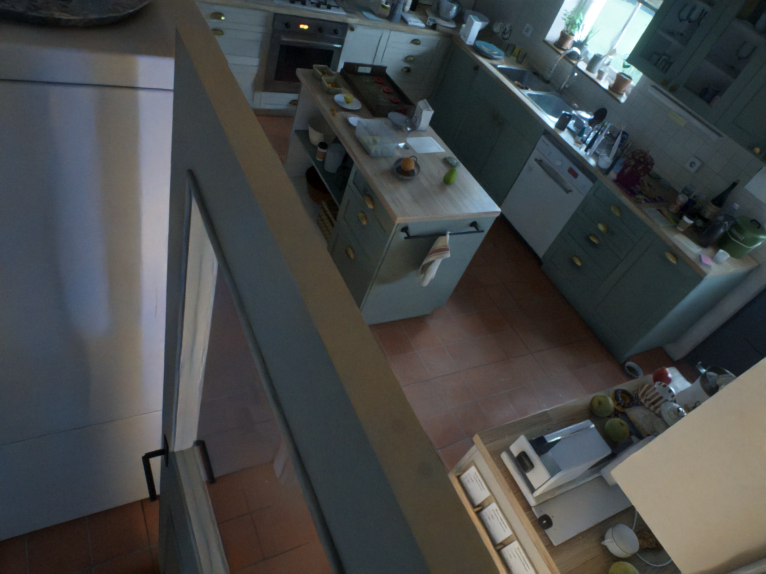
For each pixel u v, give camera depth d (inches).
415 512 12.09
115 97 35.55
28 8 33.76
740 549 41.59
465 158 182.88
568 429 71.57
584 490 66.59
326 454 15.54
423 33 174.02
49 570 74.37
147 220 44.11
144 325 53.49
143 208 43.06
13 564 73.57
